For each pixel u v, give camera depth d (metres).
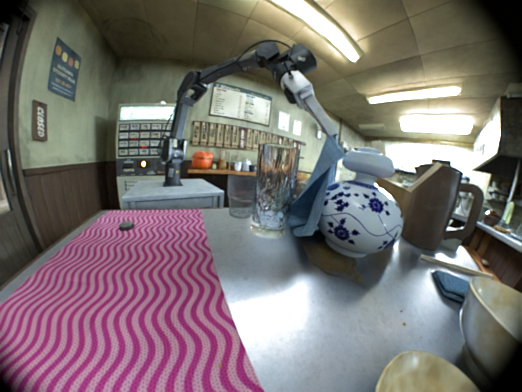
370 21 0.383
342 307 0.099
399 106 1.202
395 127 1.834
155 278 0.112
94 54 0.487
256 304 0.108
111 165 1.217
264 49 0.240
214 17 0.613
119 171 1.027
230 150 1.817
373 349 0.053
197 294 0.108
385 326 0.068
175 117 0.413
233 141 1.766
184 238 0.195
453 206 0.134
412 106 1.041
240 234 0.235
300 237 0.242
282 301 0.112
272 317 0.095
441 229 0.154
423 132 1.443
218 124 1.624
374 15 0.326
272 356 0.062
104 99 0.873
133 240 0.160
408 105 1.072
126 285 0.092
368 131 2.616
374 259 0.171
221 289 0.119
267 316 0.096
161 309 0.083
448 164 0.146
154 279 0.111
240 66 0.300
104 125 1.006
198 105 1.462
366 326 0.074
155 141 1.105
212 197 0.472
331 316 0.091
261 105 1.760
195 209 0.317
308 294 0.119
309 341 0.071
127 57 0.854
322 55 0.935
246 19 0.644
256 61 0.273
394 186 0.191
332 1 0.354
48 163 0.405
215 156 1.763
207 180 1.814
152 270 0.121
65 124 0.487
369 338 0.062
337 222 0.163
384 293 0.104
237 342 0.071
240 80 1.539
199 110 1.490
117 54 0.754
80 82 0.489
